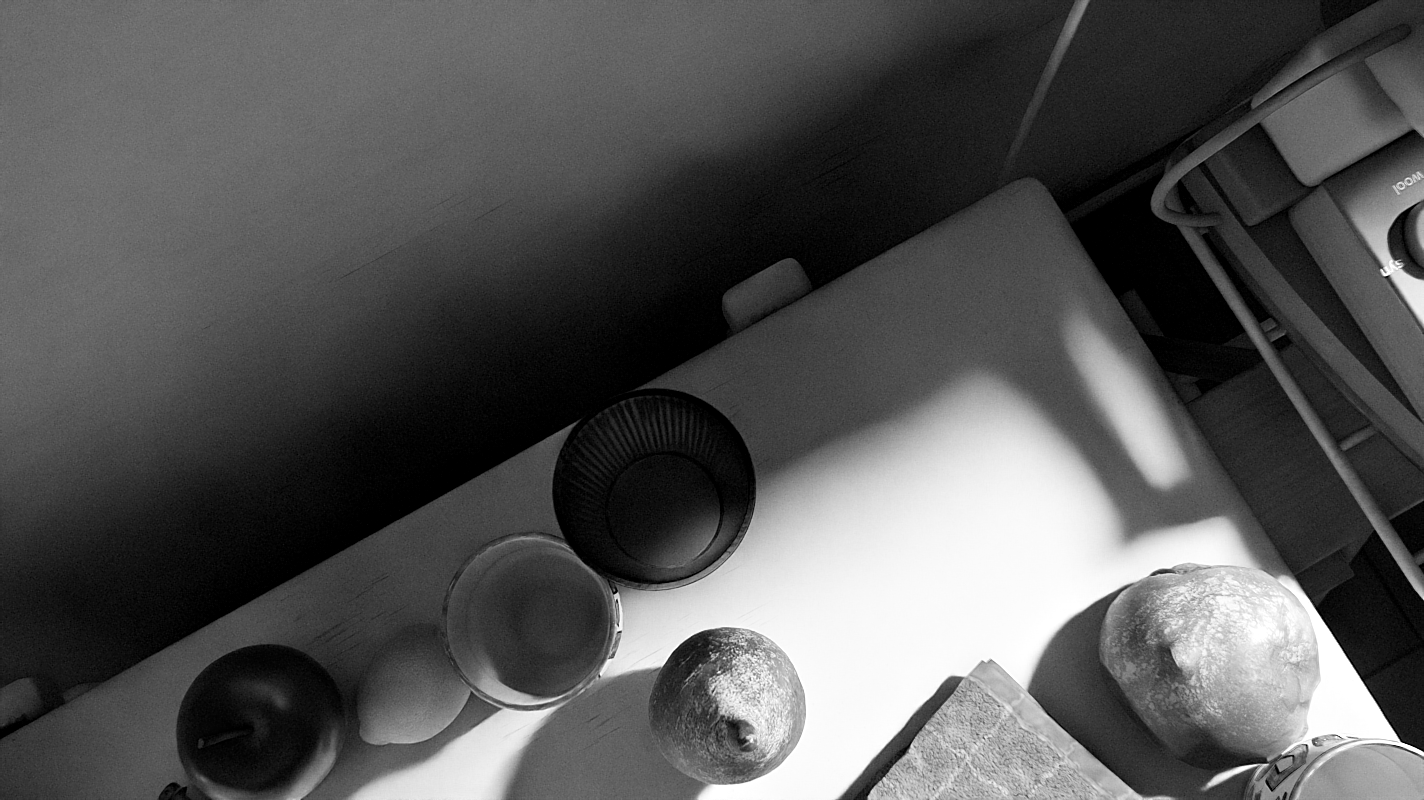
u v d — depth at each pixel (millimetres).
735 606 669
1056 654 660
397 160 524
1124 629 626
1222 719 599
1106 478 673
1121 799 632
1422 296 595
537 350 896
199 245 504
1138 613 623
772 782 654
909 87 786
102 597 900
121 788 663
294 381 700
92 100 386
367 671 630
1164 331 1546
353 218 553
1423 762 560
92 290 492
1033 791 634
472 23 458
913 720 657
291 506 939
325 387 736
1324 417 1085
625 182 683
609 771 657
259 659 606
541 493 681
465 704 665
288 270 567
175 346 579
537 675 635
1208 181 656
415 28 441
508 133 555
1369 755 594
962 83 836
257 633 674
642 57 555
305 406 748
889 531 672
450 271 670
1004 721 639
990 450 678
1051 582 666
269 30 400
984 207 701
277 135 459
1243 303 675
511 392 966
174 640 1155
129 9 358
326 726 605
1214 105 1403
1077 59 930
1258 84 1425
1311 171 615
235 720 606
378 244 591
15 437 579
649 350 1075
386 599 674
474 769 659
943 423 681
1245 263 666
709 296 1011
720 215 827
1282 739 608
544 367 948
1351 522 1070
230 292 557
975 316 689
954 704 641
